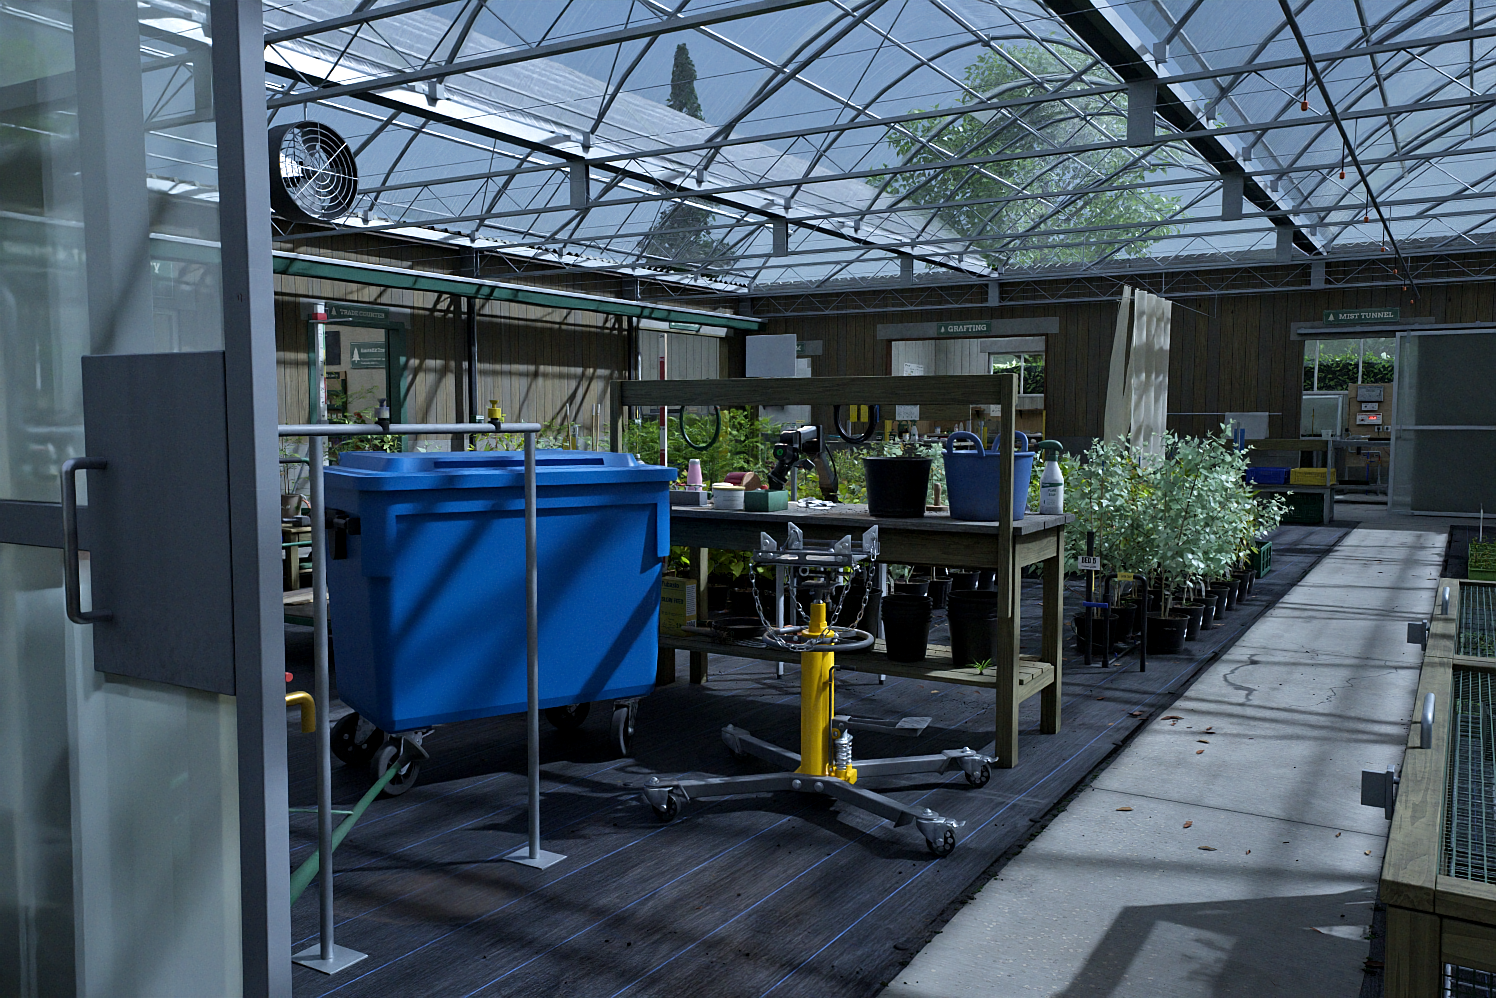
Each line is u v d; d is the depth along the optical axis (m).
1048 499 4.364
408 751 2.965
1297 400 14.689
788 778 3.577
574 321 15.144
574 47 4.950
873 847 3.266
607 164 9.146
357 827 3.428
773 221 11.318
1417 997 1.036
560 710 4.461
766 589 7.320
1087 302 15.910
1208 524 5.758
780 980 2.503
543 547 3.842
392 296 12.581
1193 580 6.675
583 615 3.954
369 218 12.000
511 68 8.996
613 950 2.641
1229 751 4.223
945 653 4.523
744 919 2.802
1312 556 10.042
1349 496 17.477
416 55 7.162
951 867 3.127
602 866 3.127
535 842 3.168
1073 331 16.030
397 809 3.581
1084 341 15.964
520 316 14.279
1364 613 7.177
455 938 2.705
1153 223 9.552
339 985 2.488
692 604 4.862
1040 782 3.848
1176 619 5.888
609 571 3.987
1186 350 15.309
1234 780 3.889
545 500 3.816
